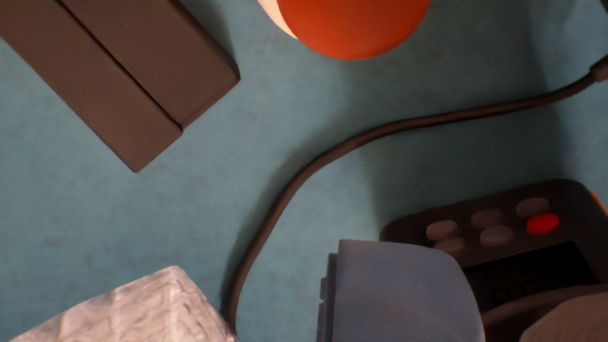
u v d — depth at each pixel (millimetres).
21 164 508
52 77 481
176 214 518
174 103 487
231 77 486
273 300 531
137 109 486
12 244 517
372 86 509
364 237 526
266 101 507
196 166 513
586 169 525
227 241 523
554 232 484
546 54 510
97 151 508
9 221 514
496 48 508
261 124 510
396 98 511
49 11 474
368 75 507
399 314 201
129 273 524
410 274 213
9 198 511
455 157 519
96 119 486
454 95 512
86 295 525
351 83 508
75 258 520
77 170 510
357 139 511
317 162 512
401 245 220
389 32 389
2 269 519
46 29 475
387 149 516
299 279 529
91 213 515
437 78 510
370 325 198
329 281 213
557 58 511
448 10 502
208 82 485
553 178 525
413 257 217
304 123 511
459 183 523
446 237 500
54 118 503
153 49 480
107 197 514
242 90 505
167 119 488
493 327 425
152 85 484
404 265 214
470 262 478
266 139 512
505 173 523
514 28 506
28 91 500
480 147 519
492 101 514
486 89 512
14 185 510
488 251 482
